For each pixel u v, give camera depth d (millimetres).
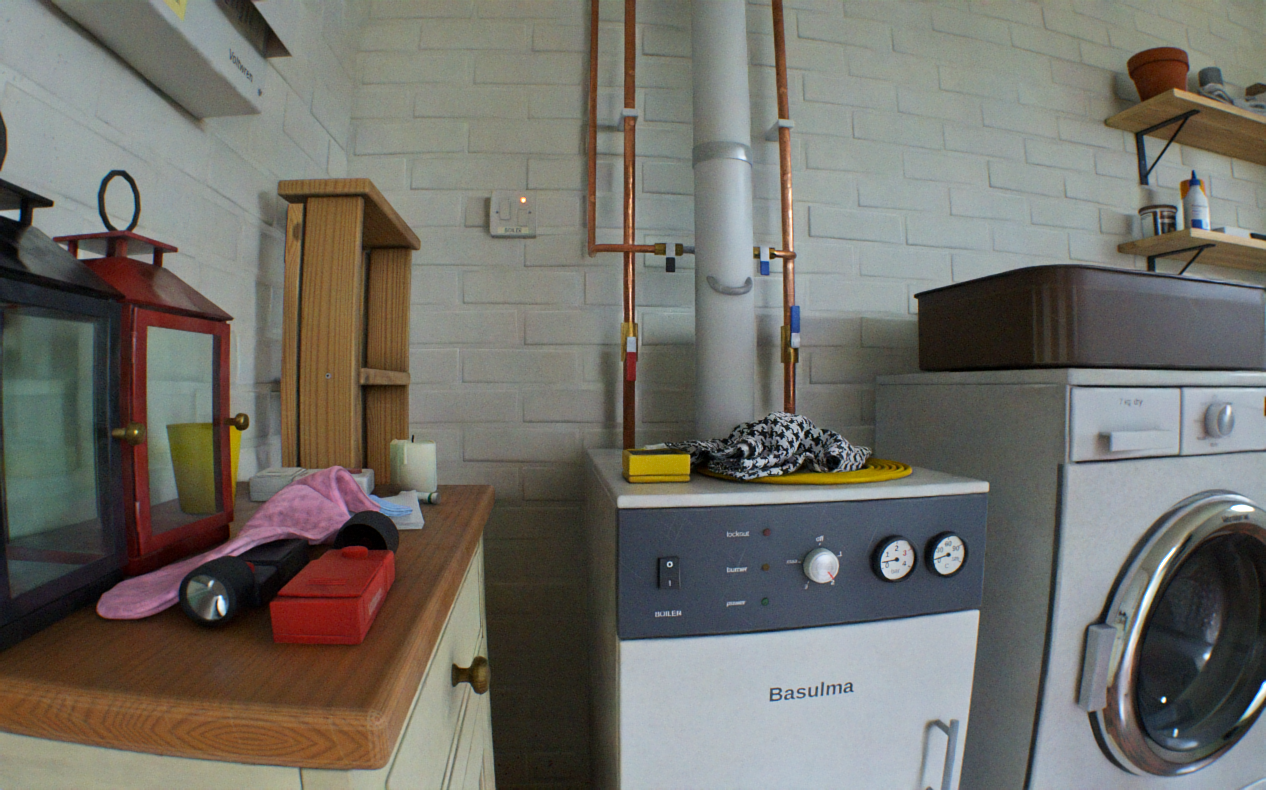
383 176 1275
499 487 1308
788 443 881
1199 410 836
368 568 340
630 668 735
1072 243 1472
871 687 772
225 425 466
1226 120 1330
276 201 921
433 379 1291
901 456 1259
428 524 564
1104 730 800
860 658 770
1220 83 1449
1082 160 1479
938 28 1427
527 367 1315
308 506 462
